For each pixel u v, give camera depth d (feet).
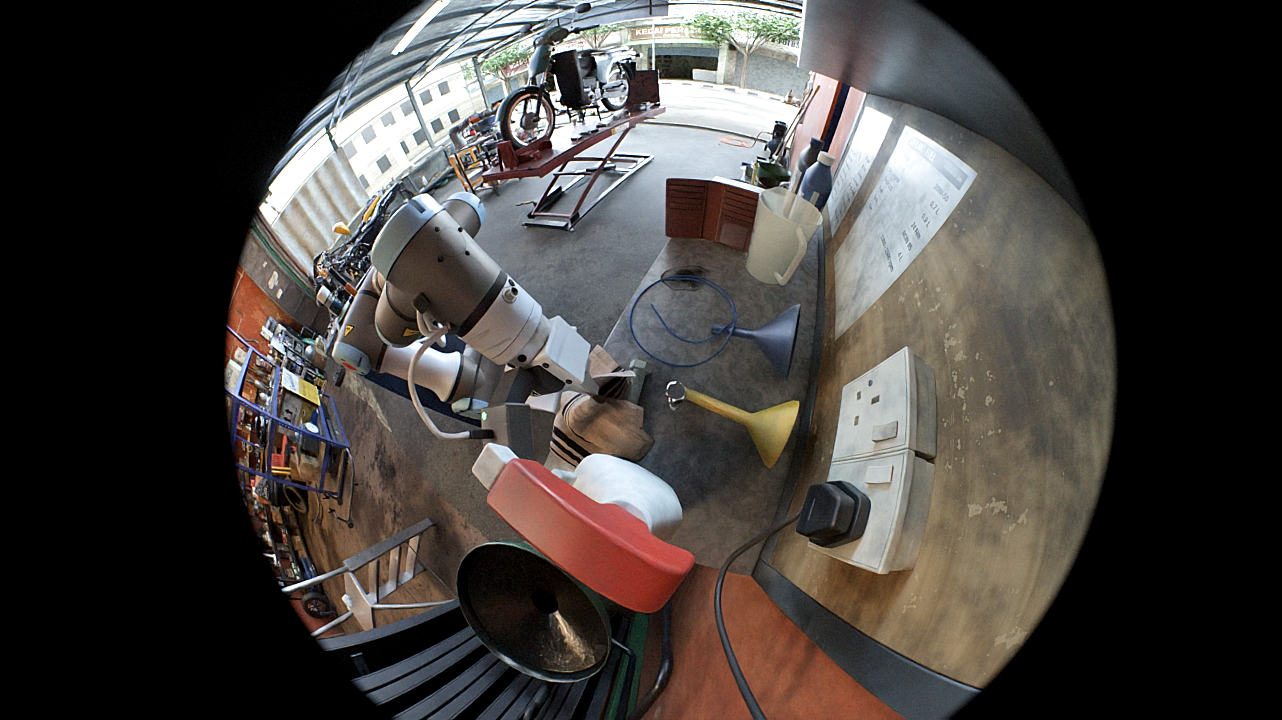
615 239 5.800
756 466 1.071
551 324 0.661
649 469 1.065
